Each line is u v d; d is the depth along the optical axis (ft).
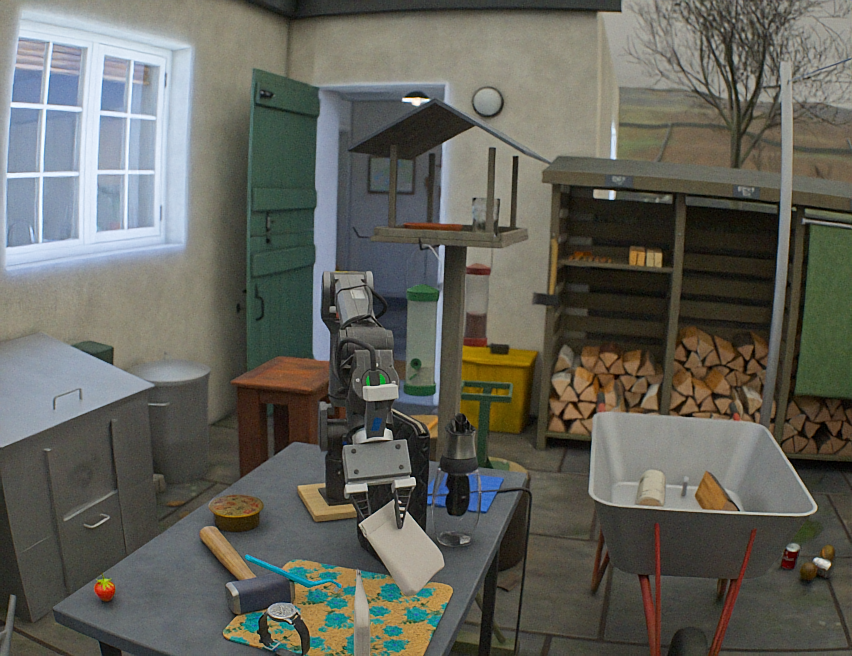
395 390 2.798
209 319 13.493
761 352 12.657
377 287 28.677
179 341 12.585
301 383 8.993
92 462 7.729
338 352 3.130
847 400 12.044
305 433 8.919
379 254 28.415
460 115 5.395
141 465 8.664
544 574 8.634
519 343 14.952
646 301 13.997
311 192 15.207
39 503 6.846
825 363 11.253
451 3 13.853
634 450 8.173
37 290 9.042
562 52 13.718
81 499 7.539
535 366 14.938
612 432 8.239
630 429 8.218
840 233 10.843
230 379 14.418
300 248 14.967
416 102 21.626
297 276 15.119
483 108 14.103
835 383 11.218
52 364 8.311
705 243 13.486
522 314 14.837
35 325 9.059
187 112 12.038
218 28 12.536
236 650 2.950
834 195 10.619
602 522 5.961
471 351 14.430
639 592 8.138
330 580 3.462
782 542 5.546
